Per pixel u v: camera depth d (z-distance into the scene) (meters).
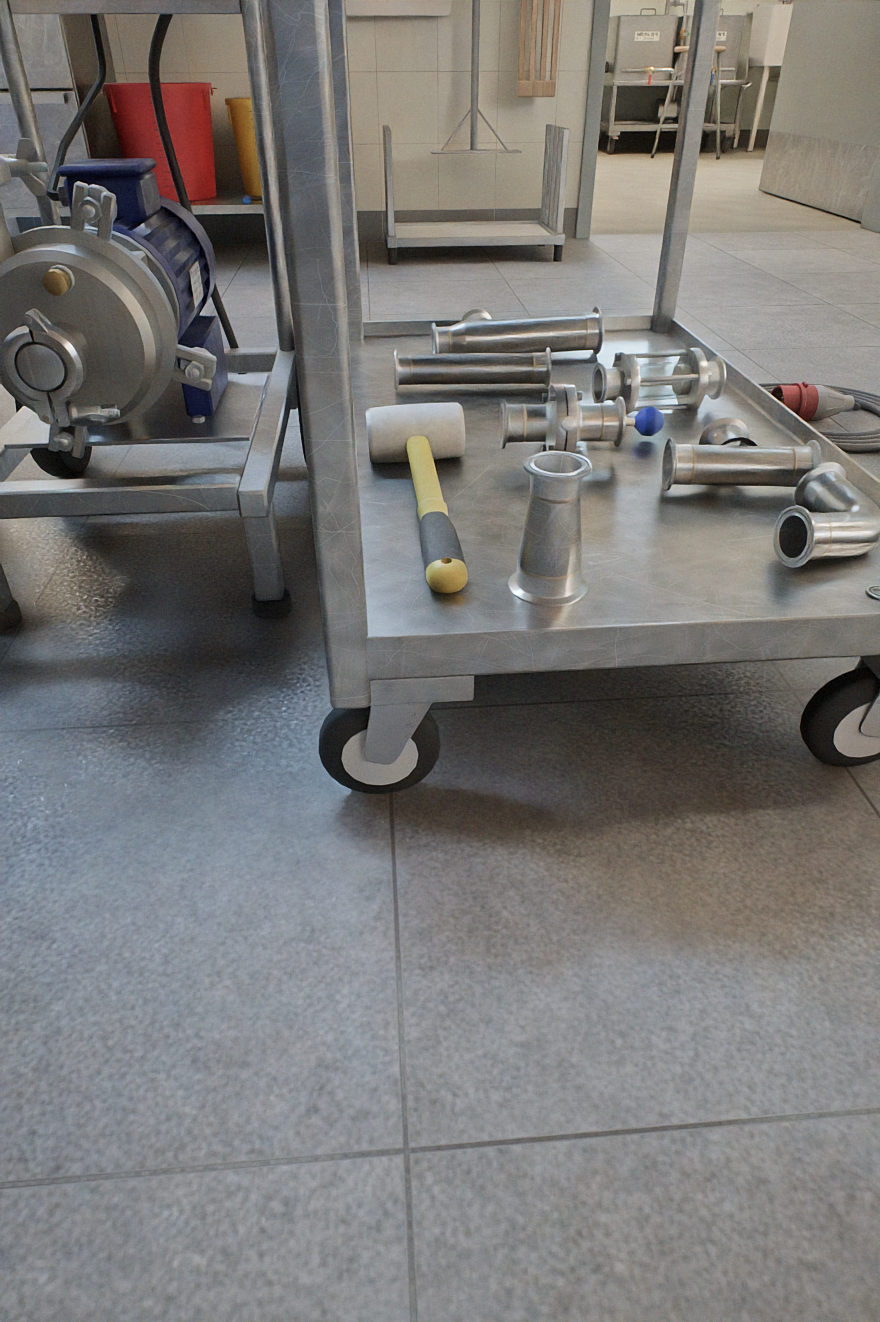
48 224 1.130
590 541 0.739
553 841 0.665
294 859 0.651
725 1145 0.477
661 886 0.628
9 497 0.836
